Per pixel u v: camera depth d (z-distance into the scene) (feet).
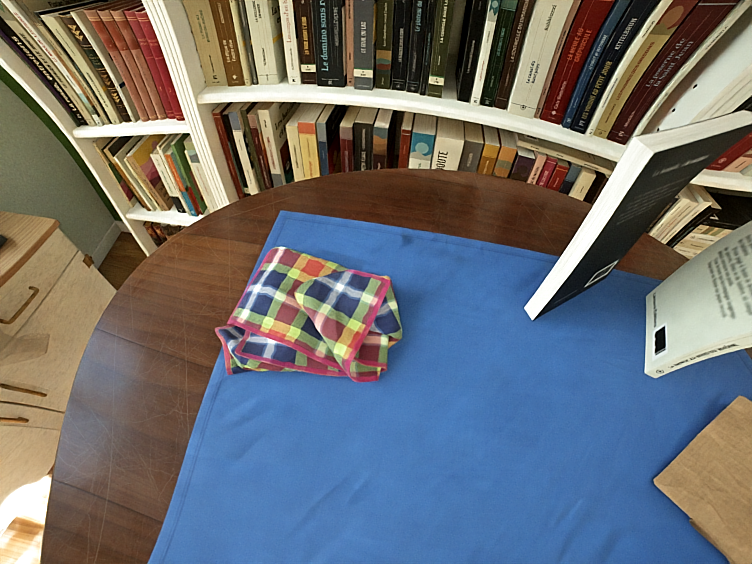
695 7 0.966
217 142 1.972
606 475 0.778
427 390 0.960
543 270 1.201
